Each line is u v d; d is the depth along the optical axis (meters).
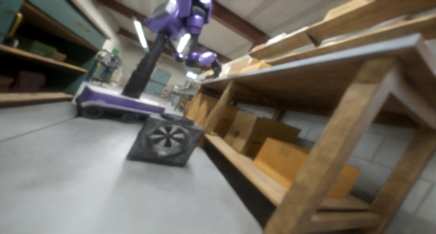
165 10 1.268
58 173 0.498
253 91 1.406
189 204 0.551
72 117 1.053
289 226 0.430
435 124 0.668
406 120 0.798
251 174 0.682
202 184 0.719
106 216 0.401
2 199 0.360
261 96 1.452
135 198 0.497
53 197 0.407
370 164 0.889
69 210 0.385
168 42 1.842
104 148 0.762
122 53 7.764
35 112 0.934
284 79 0.879
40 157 0.546
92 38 1.195
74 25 0.947
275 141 0.815
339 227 0.566
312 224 0.488
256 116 0.993
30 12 0.752
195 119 1.910
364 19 1.199
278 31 3.152
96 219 0.385
